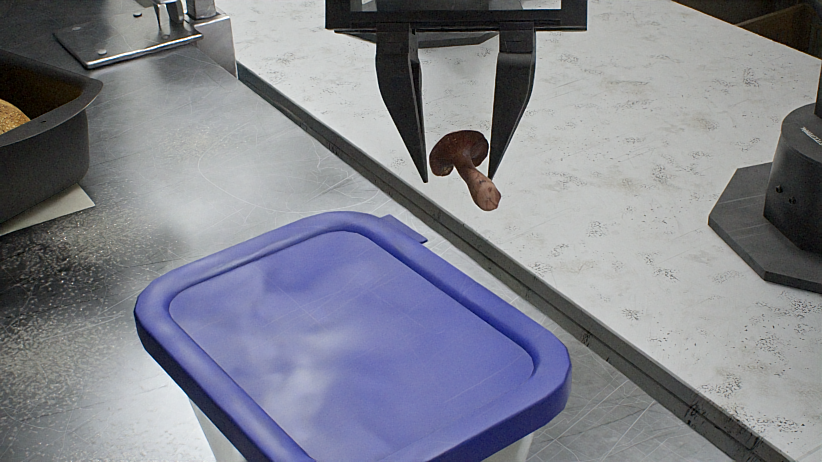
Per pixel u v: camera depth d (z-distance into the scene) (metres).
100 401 0.636
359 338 0.506
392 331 0.509
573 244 0.917
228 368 0.491
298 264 0.558
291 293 0.537
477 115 1.118
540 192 0.988
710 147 1.044
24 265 0.757
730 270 0.877
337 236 0.578
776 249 0.882
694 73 1.180
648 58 1.217
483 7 1.318
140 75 1.010
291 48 1.278
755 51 1.221
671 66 1.197
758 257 0.874
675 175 1.004
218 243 0.770
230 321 0.520
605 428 0.601
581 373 0.640
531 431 0.465
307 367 0.490
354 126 1.109
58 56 1.055
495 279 0.721
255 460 0.450
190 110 0.946
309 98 1.166
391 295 0.532
